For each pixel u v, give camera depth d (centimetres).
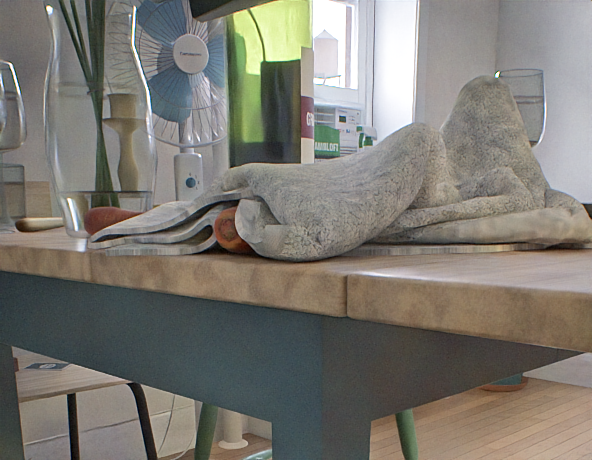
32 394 131.3
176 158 182.0
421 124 44.8
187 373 55.1
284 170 45.4
